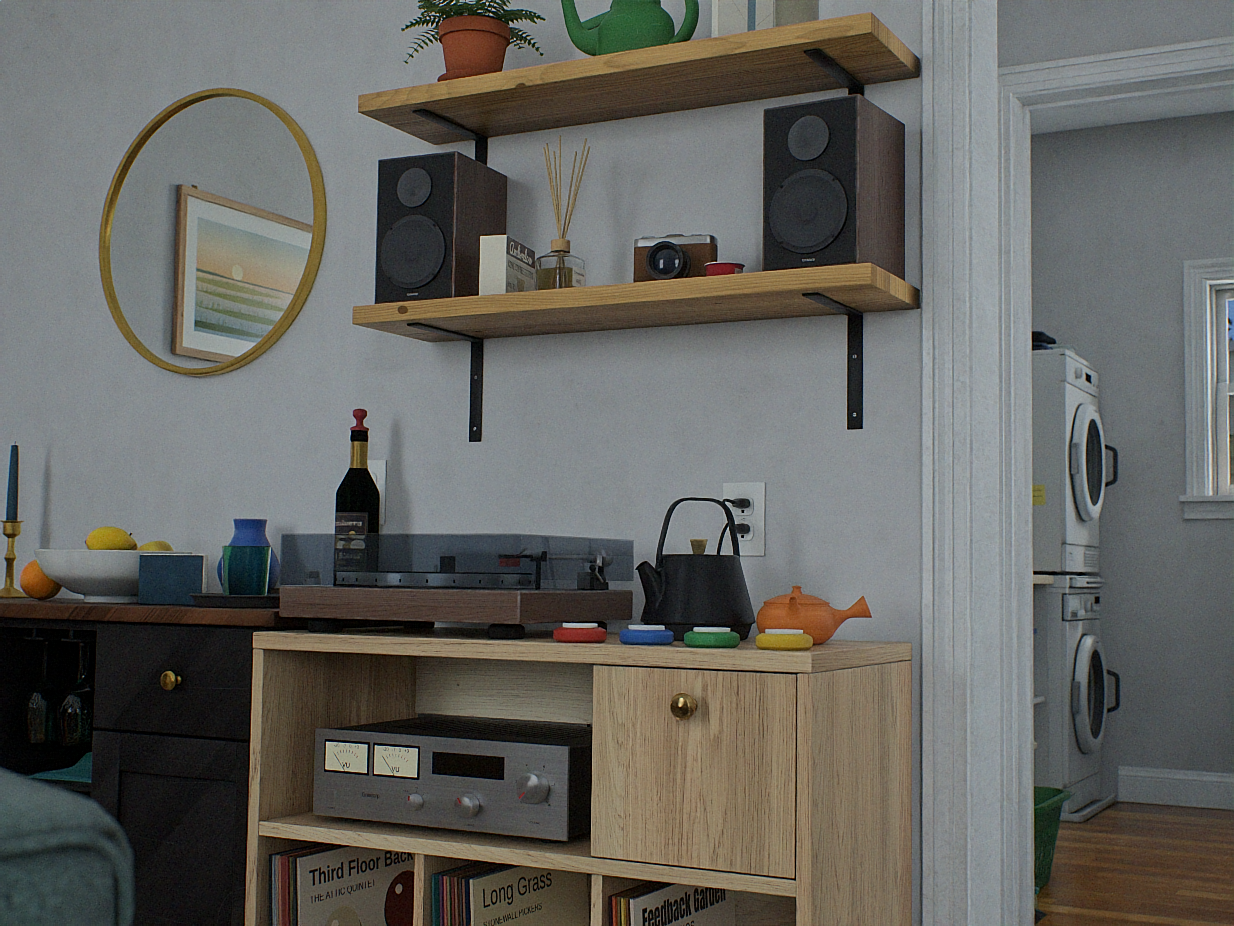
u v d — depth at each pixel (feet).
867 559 7.686
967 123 7.572
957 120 7.596
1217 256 20.668
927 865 7.356
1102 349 21.278
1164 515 20.748
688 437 8.189
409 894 8.254
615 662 6.687
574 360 8.545
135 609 8.184
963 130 7.573
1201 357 20.646
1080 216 21.544
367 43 9.372
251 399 9.598
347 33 9.449
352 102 9.394
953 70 7.621
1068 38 12.719
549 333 8.592
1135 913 13.748
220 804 7.913
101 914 2.134
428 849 7.079
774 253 7.354
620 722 6.671
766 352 8.016
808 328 7.918
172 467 9.861
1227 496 20.244
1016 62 12.906
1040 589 19.201
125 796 8.216
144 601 8.747
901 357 7.678
